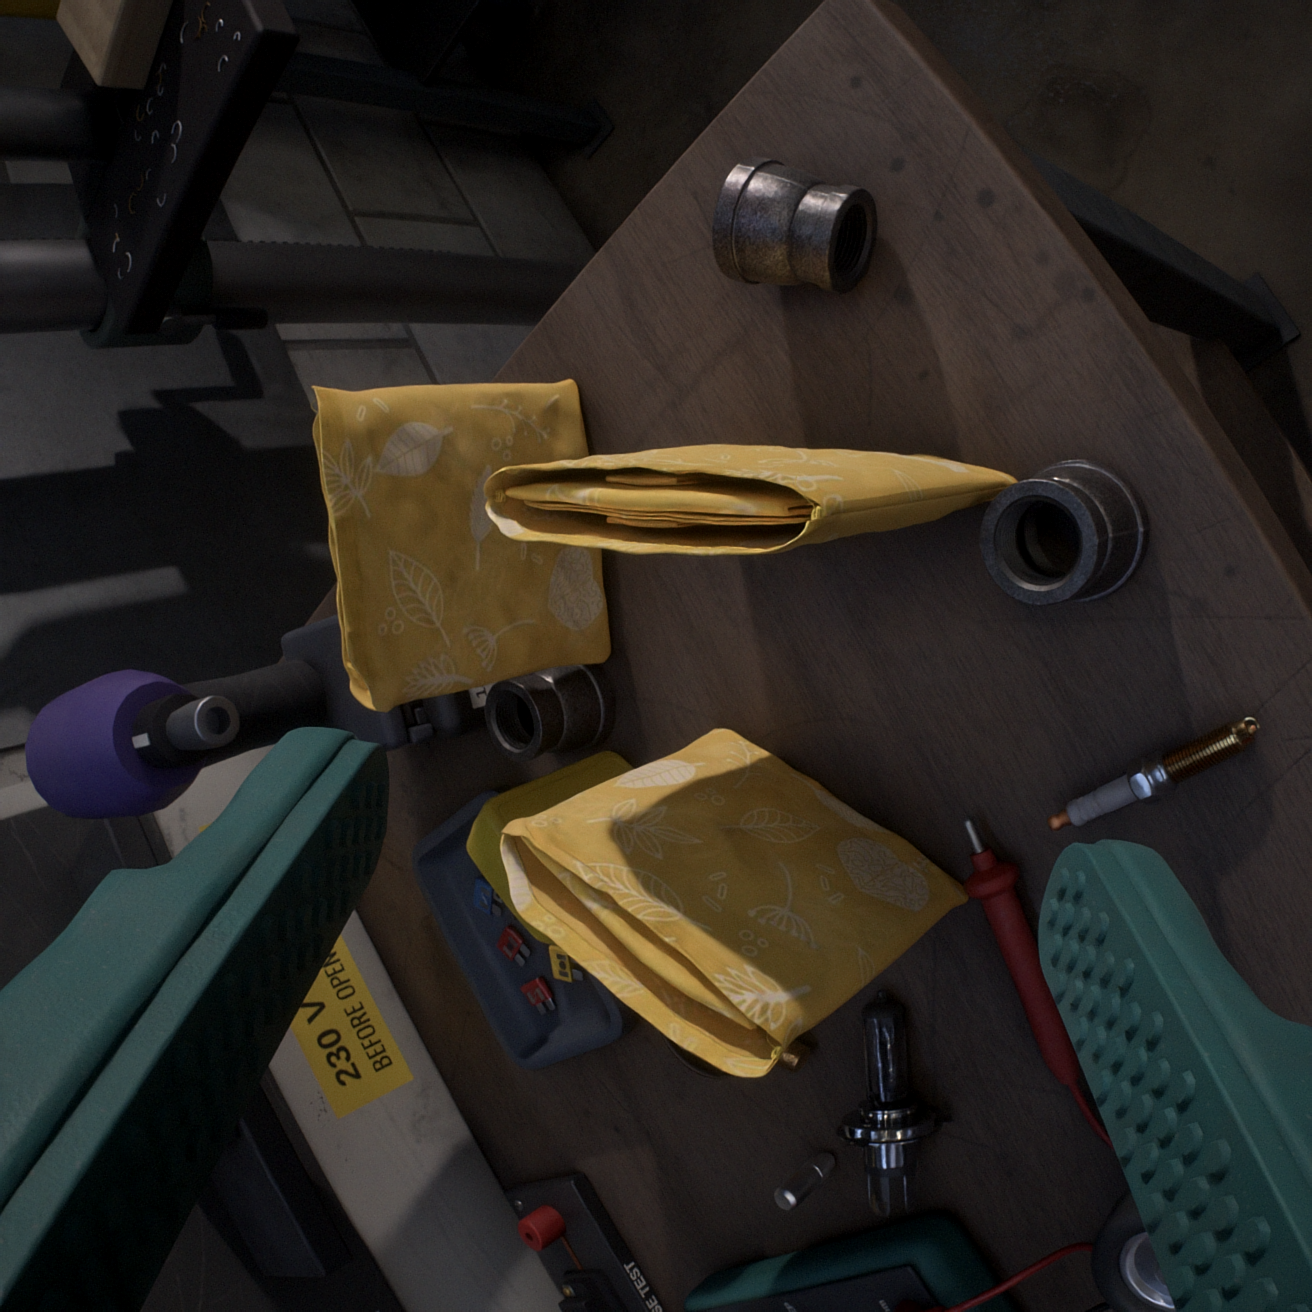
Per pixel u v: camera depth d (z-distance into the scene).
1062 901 0.115
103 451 0.863
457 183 1.421
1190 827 0.322
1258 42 0.915
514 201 1.482
